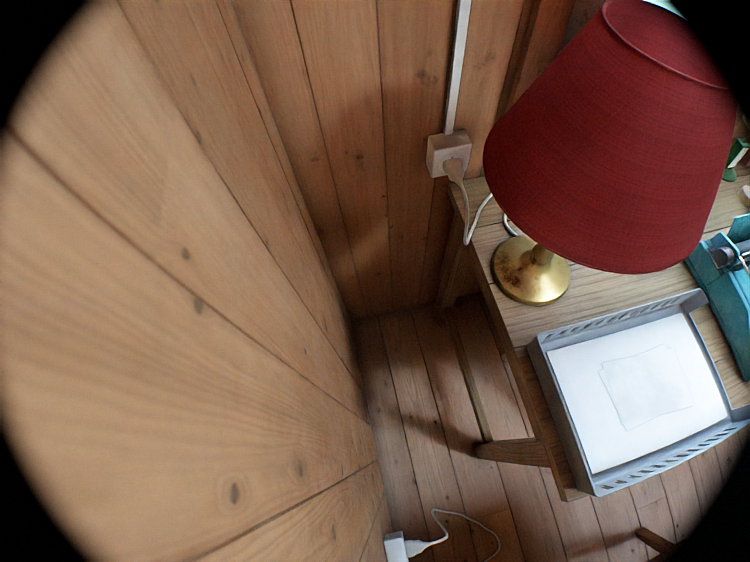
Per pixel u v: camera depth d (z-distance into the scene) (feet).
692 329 1.958
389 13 1.446
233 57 1.164
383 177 2.391
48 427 0.244
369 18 1.450
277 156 1.700
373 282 3.822
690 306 1.960
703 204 1.023
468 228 2.389
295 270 1.520
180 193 0.589
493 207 2.452
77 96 0.348
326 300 2.441
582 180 1.068
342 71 1.655
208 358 0.569
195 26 0.805
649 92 0.832
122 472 0.315
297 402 1.070
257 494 0.619
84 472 0.268
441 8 1.463
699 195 0.983
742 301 1.744
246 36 1.405
